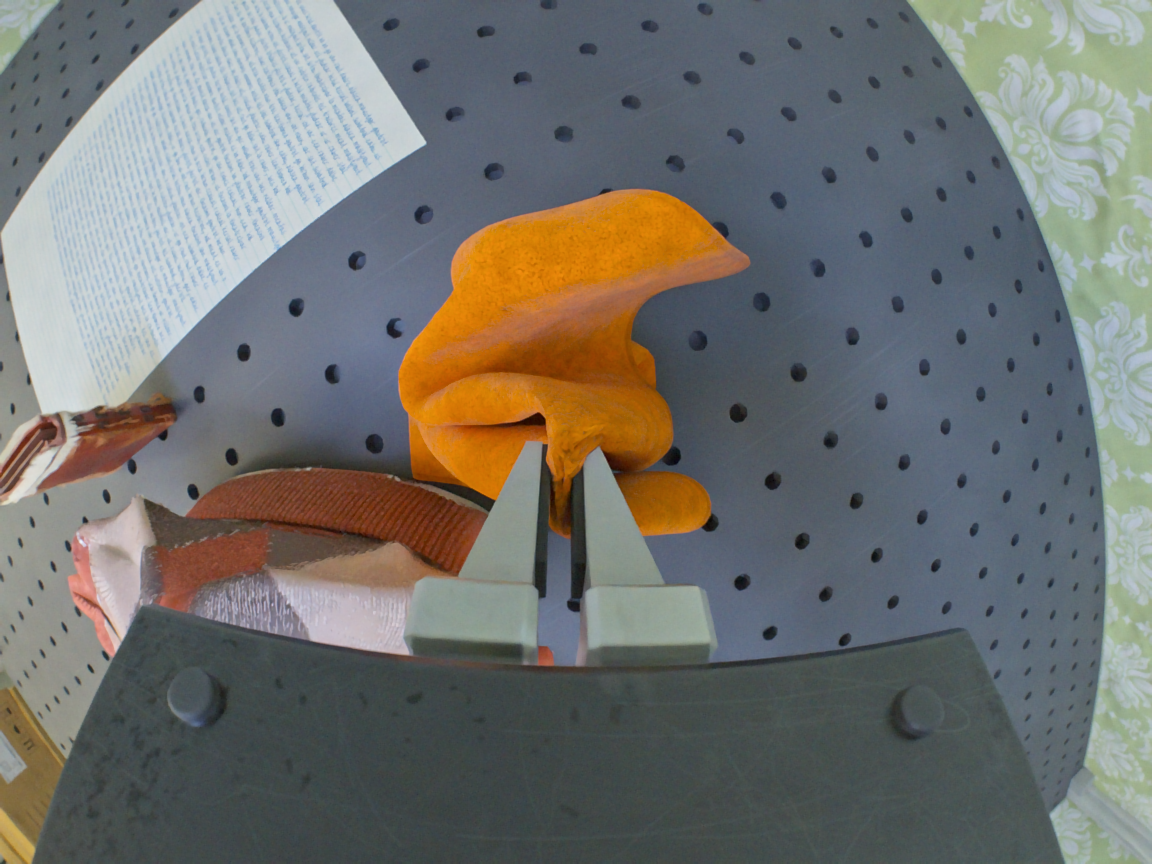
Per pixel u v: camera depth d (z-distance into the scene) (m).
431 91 0.249
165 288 0.252
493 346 0.181
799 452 0.291
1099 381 0.286
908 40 0.255
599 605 0.060
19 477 0.156
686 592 0.063
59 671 0.283
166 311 0.254
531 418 0.246
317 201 0.254
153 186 0.240
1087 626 0.347
